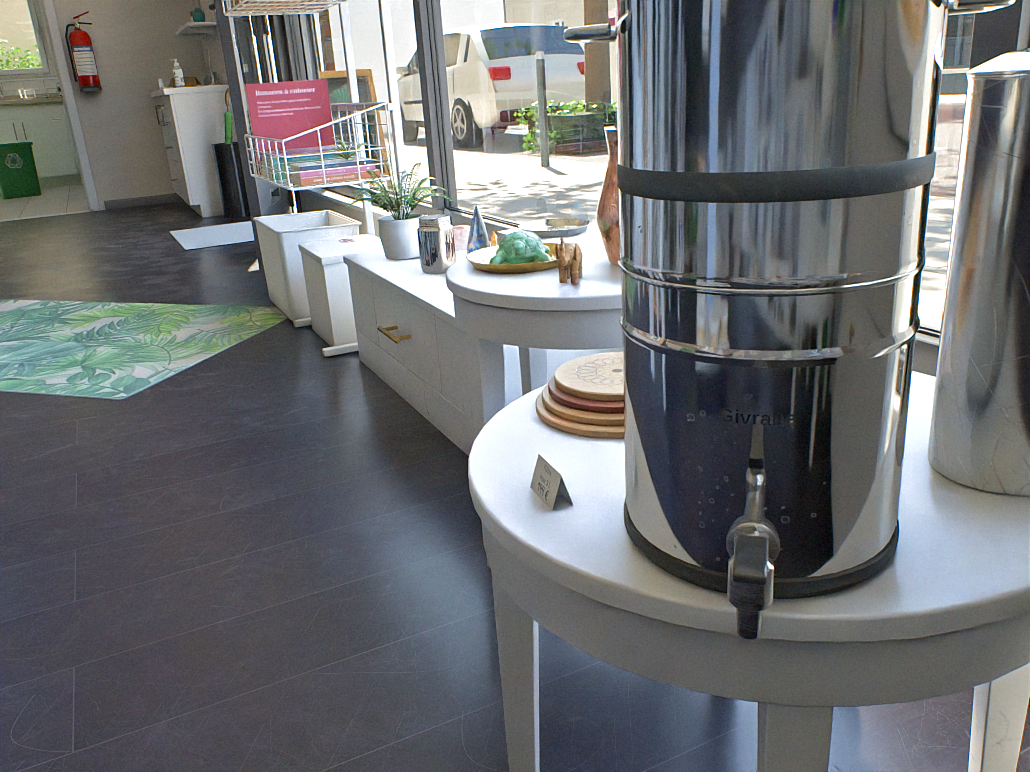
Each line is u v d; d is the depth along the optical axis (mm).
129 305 3322
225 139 5501
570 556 587
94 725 1065
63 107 8784
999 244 579
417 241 2227
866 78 421
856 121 427
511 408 862
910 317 490
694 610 527
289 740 1018
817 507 499
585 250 1368
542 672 1105
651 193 480
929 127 456
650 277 498
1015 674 766
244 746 1014
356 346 2521
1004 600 515
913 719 985
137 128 6557
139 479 1764
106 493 1710
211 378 2381
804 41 413
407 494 1618
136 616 1288
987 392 612
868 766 924
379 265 2183
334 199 3765
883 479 513
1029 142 549
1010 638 543
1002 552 557
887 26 415
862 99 424
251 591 1333
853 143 430
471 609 1249
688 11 431
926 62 436
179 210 6261
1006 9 986
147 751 1016
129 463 1847
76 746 1032
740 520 508
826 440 485
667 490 534
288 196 4571
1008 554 554
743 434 489
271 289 3140
